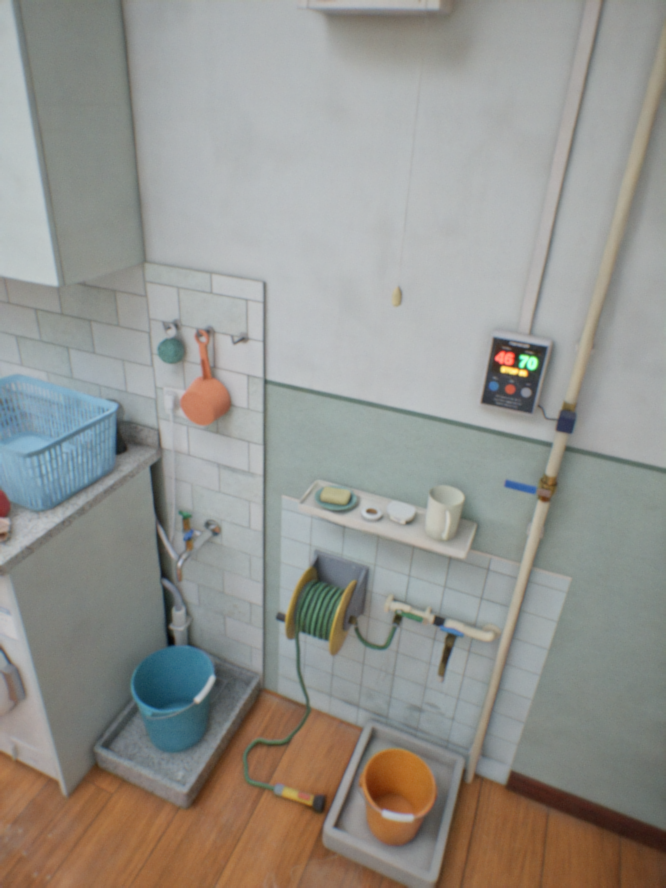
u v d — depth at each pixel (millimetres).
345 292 1400
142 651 2006
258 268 1461
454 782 1820
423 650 1785
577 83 1053
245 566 1913
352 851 1664
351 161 1269
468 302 1300
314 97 1244
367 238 1326
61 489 1548
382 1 1024
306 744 1986
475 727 1838
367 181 1274
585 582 1480
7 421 1889
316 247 1381
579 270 1189
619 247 1114
